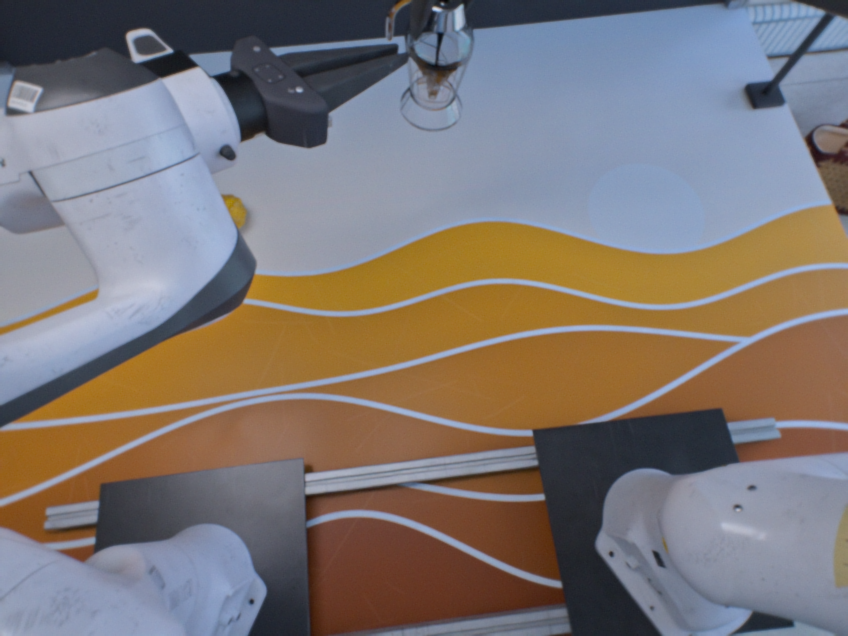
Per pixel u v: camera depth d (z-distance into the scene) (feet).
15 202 1.129
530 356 2.831
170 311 1.089
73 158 0.969
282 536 2.413
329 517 2.552
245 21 3.395
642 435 2.566
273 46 3.587
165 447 2.672
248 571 2.310
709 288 2.966
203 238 1.122
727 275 2.994
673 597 2.110
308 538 2.520
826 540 1.127
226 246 1.176
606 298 2.948
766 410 2.727
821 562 1.126
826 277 2.987
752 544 1.223
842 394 2.755
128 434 2.696
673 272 3.002
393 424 2.707
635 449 2.543
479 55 3.570
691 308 2.925
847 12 0.485
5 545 1.342
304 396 2.760
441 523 2.541
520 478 2.612
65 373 0.891
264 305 2.940
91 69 0.969
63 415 2.731
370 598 2.431
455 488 2.597
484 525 2.537
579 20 3.674
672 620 2.263
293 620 2.297
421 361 2.824
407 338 2.870
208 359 2.832
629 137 3.329
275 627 2.288
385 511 2.561
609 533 2.330
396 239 3.084
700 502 1.326
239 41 1.562
